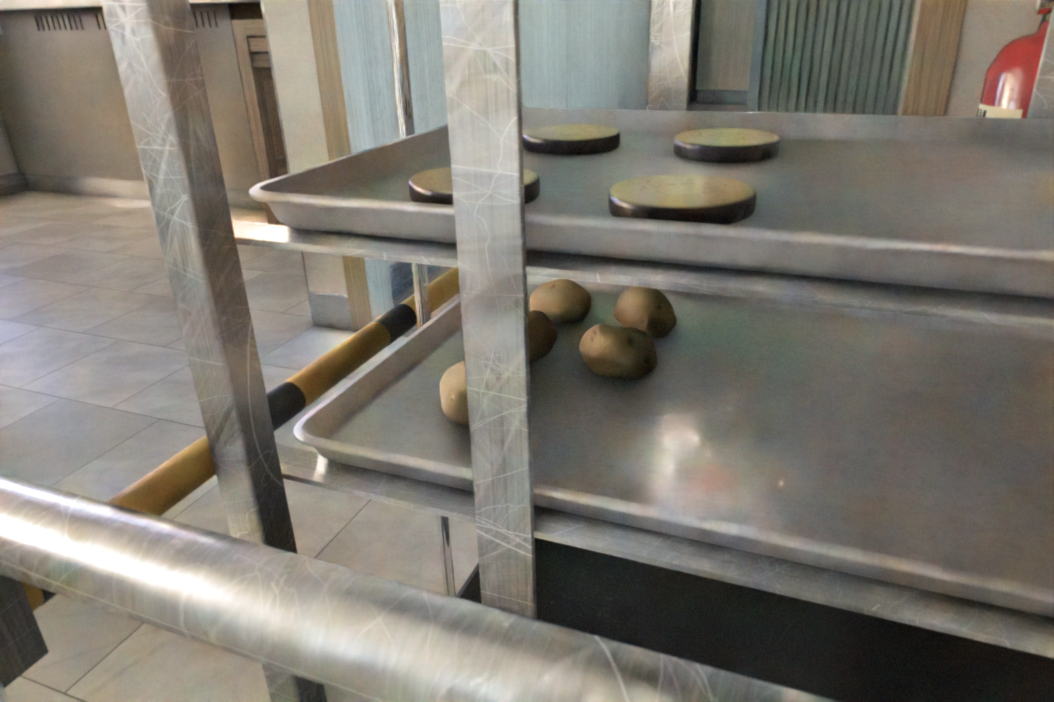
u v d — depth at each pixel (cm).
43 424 162.8
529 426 33.8
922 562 30.8
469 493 39.3
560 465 40.9
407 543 123.5
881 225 33.7
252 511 40.1
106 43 326.4
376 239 34.8
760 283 28.1
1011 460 40.2
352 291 199.4
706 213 33.2
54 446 154.4
